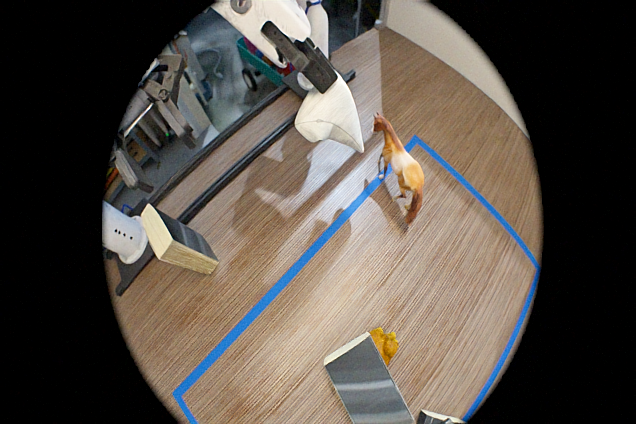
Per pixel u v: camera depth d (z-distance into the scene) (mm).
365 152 589
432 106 644
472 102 653
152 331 448
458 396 386
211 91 1939
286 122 612
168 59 164
